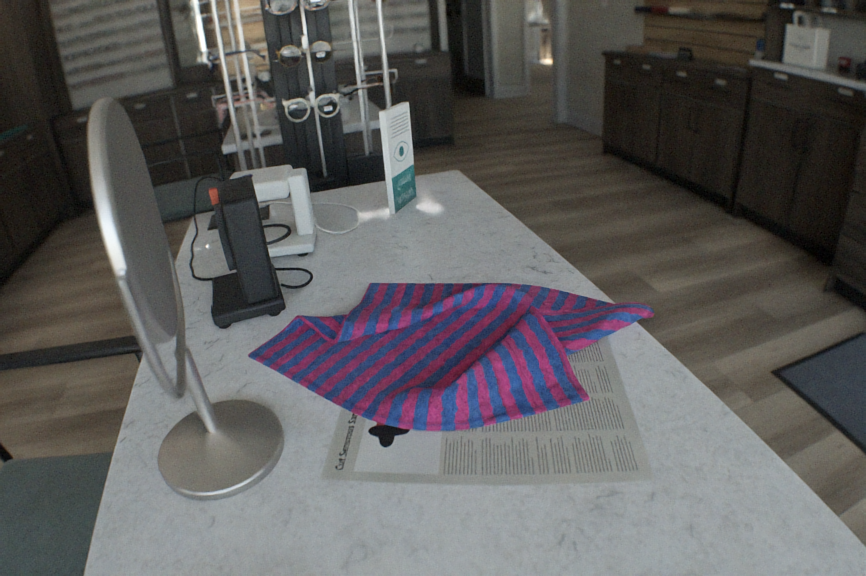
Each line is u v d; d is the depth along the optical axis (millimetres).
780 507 338
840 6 1746
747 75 2327
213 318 633
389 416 476
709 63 2803
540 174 3460
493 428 460
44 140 3301
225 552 360
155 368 291
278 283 694
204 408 425
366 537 369
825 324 1698
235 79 3577
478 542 357
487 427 462
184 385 353
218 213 608
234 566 349
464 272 726
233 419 471
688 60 2882
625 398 475
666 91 2911
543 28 9509
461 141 4408
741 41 2574
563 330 568
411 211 948
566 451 426
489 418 467
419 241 829
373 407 491
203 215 1042
